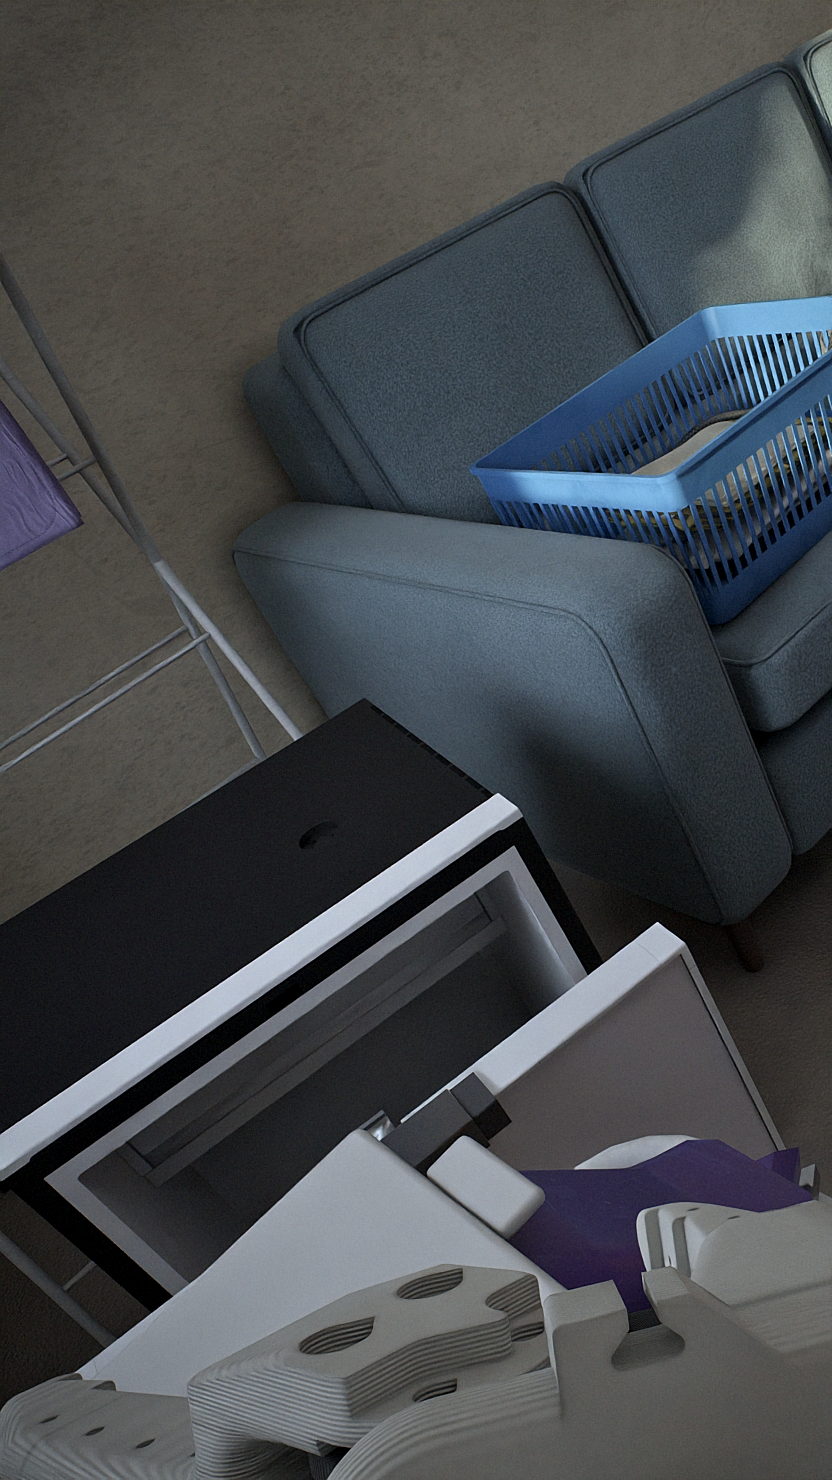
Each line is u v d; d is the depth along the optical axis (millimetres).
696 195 1961
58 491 1242
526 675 1348
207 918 1025
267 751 1913
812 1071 1444
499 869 1000
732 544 1405
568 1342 81
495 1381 90
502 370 1751
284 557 1637
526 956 1219
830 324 1650
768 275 2056
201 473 1752
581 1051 804
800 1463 85
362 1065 1359
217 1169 1295
